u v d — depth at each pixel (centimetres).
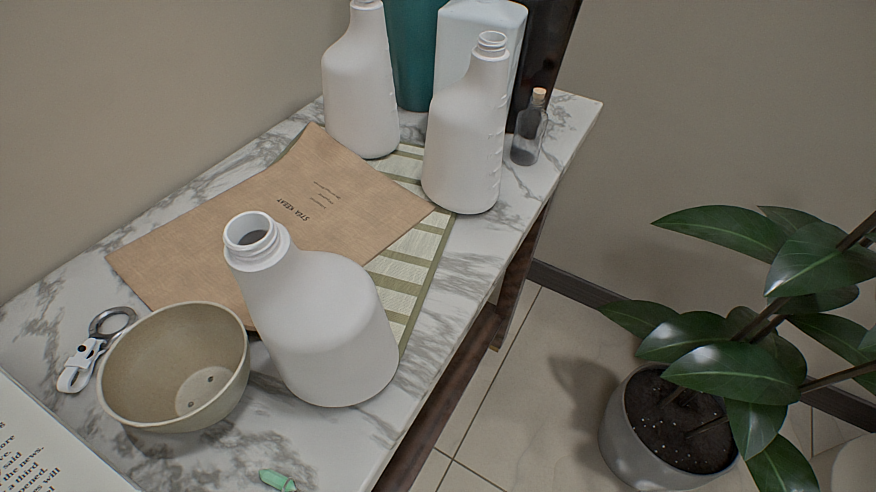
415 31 56.4
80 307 41.6
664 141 94.4
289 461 33.3
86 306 41.7
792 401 61.2
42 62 37.3
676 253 111.2
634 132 96.5
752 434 63.4
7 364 37.6
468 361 104.0
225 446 33.8
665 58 84.1
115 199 47.6
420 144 61.3
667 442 90.9
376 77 49.4
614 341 130.9
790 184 87.3
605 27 85.8
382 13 46.3
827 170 82.5
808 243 55.7
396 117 55.7
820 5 68.5
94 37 39.8
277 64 59.7
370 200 52.2
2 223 39.5
